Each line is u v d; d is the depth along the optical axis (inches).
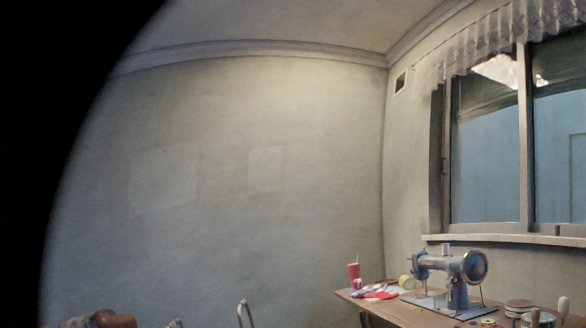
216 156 32.69
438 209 60.19
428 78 45.40
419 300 47.81
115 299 18.49
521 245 44.13
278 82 36.31
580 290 39.09
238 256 45.41
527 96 38.72
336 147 56.85
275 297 55.79
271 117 39.71
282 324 58.62
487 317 37.03
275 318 56.76
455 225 59.19
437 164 56.36
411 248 66.53
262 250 50.25
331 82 47.13
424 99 50.27
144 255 24.07
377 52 49.46
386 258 77.41
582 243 35.70
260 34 22.70
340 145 57.48
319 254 63.01
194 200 31.94
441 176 57.93
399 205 66.35
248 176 41.43
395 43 47.04
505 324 34.46
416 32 42.98
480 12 32.35
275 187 48.12
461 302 41.92
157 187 22.50
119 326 12.26
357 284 57.51
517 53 35.59
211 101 25.03
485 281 51.71
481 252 38.67
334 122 53.38
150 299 27.29
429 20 38.76
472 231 56.14
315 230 60.32
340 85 49.46
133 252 21.24
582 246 35.83
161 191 23.77
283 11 19.71
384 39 43.93
